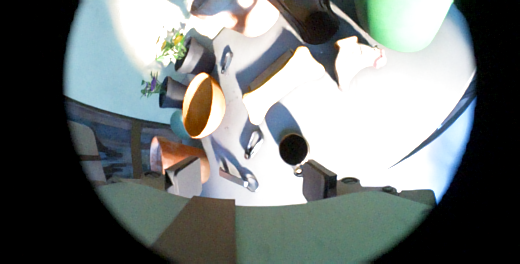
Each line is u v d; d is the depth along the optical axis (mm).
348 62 144
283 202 153
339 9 187
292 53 215
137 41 279
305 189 84
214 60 333
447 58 80
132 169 345
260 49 257
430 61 97
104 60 242
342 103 155
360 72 151
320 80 178
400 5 72
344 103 153
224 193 211
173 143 222
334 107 159
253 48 268
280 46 232
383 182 198
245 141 218
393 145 106
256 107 209
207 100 288
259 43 263
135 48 289
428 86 95
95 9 137
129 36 254
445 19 81
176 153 202
